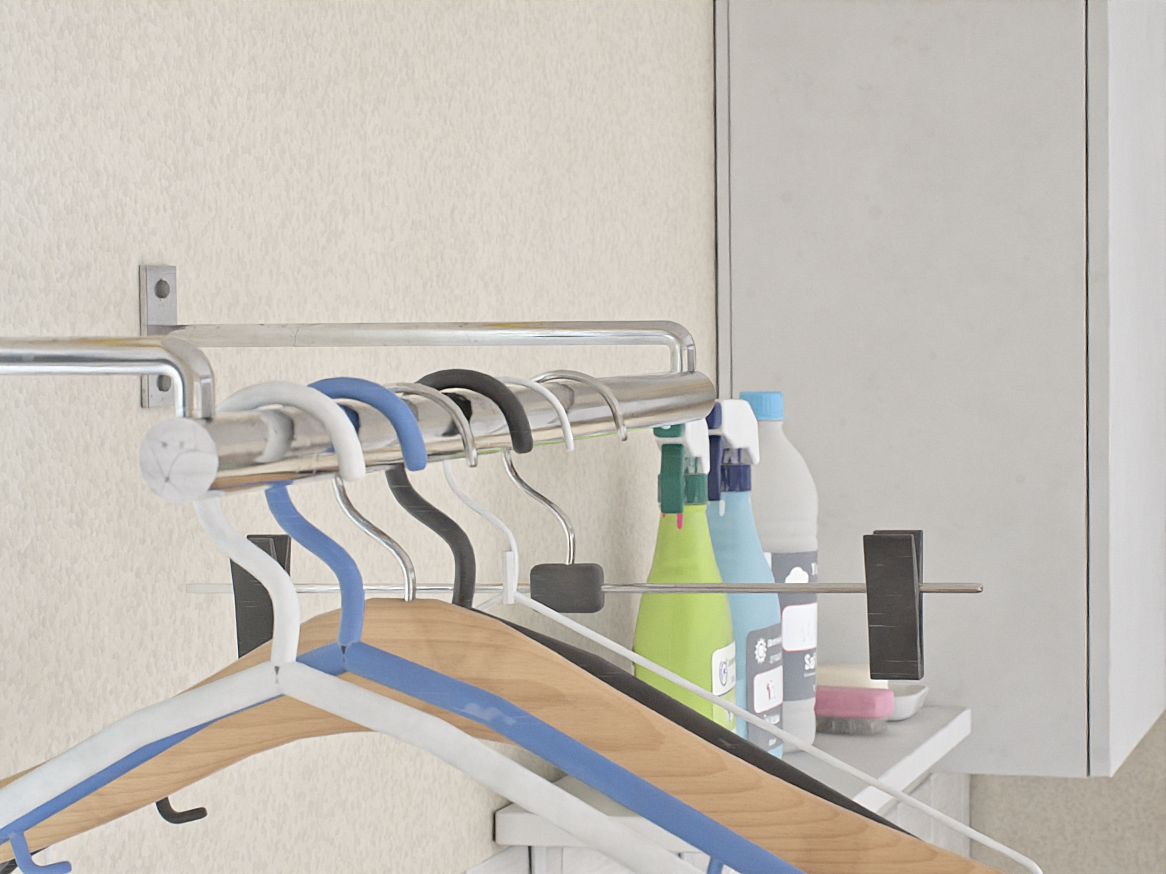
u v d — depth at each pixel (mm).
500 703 944
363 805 1709
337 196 1667
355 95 1693
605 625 2173
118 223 1402
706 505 1945
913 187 2417
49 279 1336
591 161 2135
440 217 1830
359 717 898
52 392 1339
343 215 1676
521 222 1982
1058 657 2400
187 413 845
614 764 935
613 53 2187
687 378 1337
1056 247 2385
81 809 1049
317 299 1640
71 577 1358
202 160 1493
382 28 1733
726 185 2465
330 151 1657
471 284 1886
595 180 2144
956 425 2416
